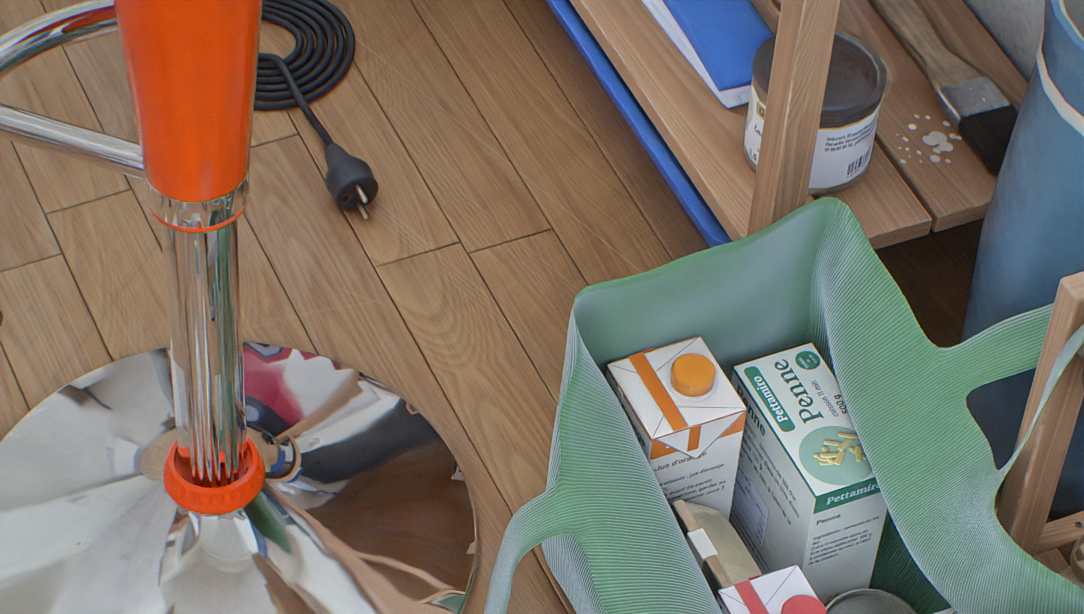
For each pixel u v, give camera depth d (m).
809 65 1.982
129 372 2.174
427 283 2.270
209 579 2.018
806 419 1.954
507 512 2.137
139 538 2.030
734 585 1.878
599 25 2.294
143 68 1.676
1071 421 1.867
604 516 1.832
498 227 2.313
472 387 2.208
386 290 2.265
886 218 2.184
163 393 2.149
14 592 2.037
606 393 1.883
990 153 2.216
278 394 2.155
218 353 1.901
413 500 2.110
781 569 1.893
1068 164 1.898
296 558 2.039
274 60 2.394
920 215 2.189
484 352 2.231
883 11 2.317
